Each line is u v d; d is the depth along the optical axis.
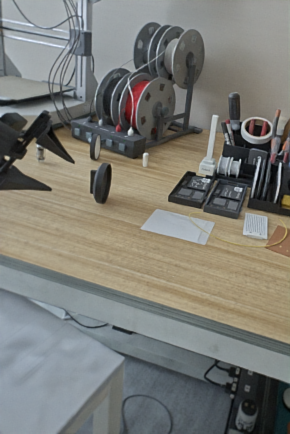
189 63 1.161
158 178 0.895
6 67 1.302
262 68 1.282
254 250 0.667
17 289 0.584
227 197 0.837
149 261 0.591
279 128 1.026
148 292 0.525
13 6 1.432
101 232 0.645
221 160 0.931
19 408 0.442
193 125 1.415
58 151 0.606
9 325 0.549
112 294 0.525
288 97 1.293
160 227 0.682
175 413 1.079
